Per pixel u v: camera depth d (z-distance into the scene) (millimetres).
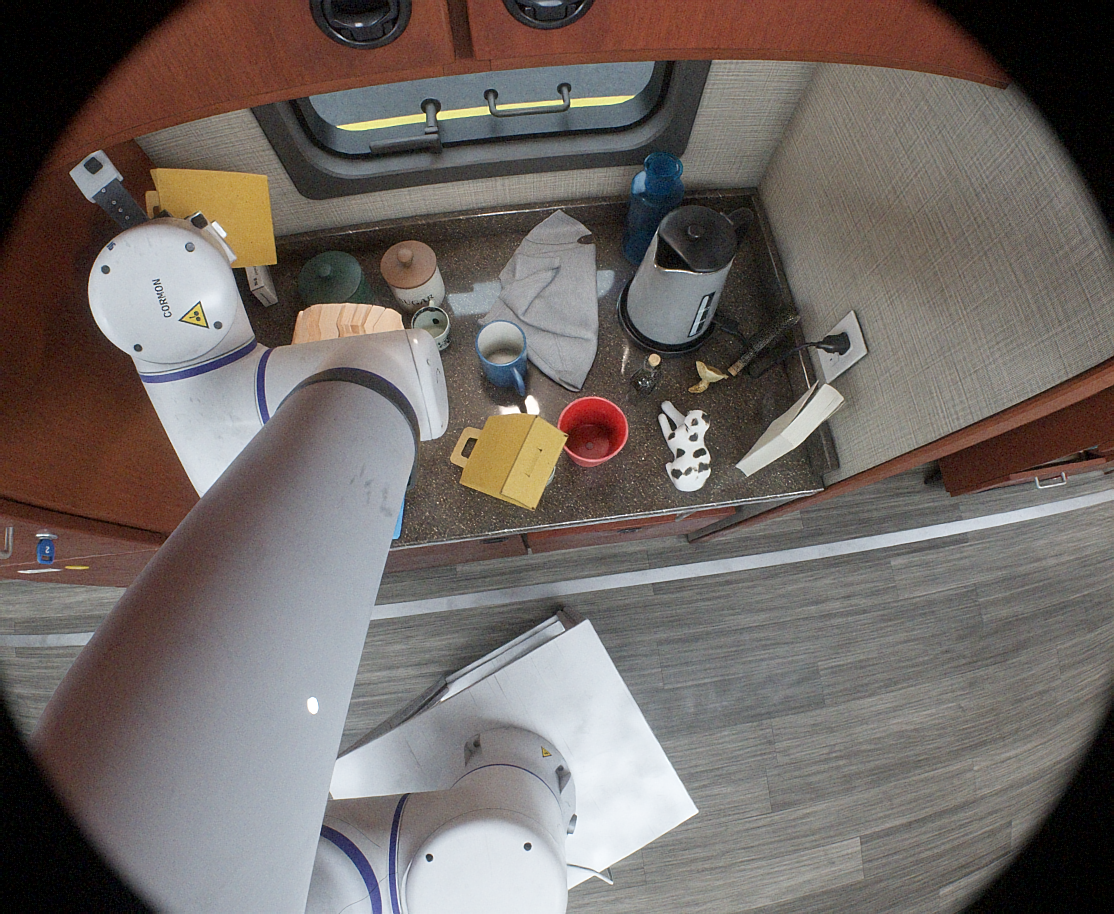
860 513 1796
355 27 302
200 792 116
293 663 165
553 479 873
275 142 713
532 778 617
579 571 1731
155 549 731
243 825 119
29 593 1661
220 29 280
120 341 326
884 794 1568
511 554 1536
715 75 714
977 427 538
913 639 1692
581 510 861
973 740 1608
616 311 951
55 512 521
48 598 1661
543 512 859
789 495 876
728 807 1560
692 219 741
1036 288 435
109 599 1670
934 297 576
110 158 596
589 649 778
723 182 944
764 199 945
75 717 118
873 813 1553
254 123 682
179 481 727
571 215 961
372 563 244
